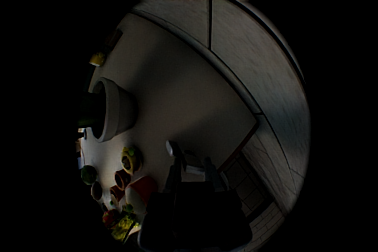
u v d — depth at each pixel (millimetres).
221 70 164
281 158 154
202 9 69
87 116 84
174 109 191
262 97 112
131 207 133
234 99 170
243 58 92
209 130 184
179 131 194
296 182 115
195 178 198
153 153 209
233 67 126
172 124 195
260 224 815
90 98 85
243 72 114
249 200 1085
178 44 176
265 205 976
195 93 181
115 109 123
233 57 108
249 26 51
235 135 176
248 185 1071
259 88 105
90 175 235
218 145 184
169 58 183
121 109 140
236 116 173
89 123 95
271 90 85
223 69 155
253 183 1057
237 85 155
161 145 203
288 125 85
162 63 186
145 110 203
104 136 115
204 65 173
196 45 159
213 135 183
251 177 1055
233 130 176
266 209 911
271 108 106
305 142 60
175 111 191
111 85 116
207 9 66
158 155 207
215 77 172
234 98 170
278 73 59
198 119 185
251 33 55
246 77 116
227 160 183
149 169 216
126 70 204
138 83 200
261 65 75
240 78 132
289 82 52
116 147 233
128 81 205
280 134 116
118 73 210
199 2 61
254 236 743
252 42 63
